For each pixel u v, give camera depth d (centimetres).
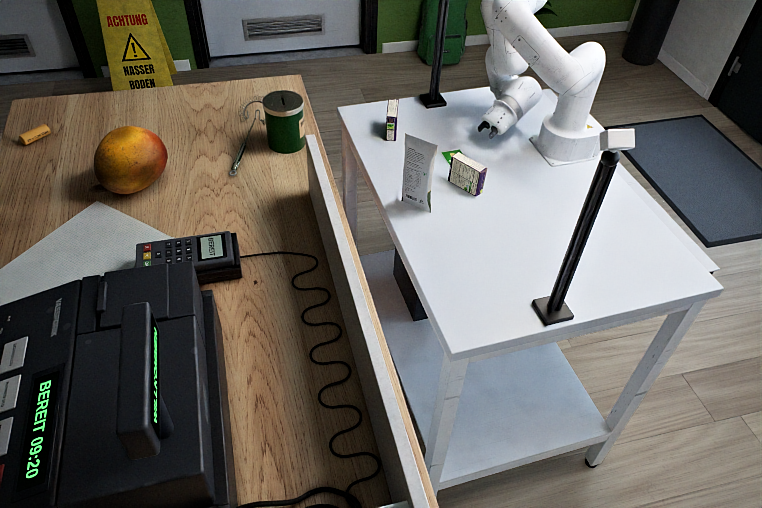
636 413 197.2
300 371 95.5
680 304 123.8
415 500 68.0
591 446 178.9
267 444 86.8
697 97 337.6
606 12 380.4
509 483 179.1
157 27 305.6
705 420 196.5
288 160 133.4
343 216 121.3
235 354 97.3
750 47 303.8
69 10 301.2
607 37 385.1
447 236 132.0
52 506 61.9
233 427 88.5
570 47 373.9
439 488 157.5
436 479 152.6
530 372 179.1
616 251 130.8
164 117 143.1
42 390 71.3
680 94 339.2
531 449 162.1
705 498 178.5
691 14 337.8
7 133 136.1
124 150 116.4
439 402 127.9
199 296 87.6
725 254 250.7
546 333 115.6
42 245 112.4
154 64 297.3
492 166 150.2
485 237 132.3
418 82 338.0
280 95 132.2
